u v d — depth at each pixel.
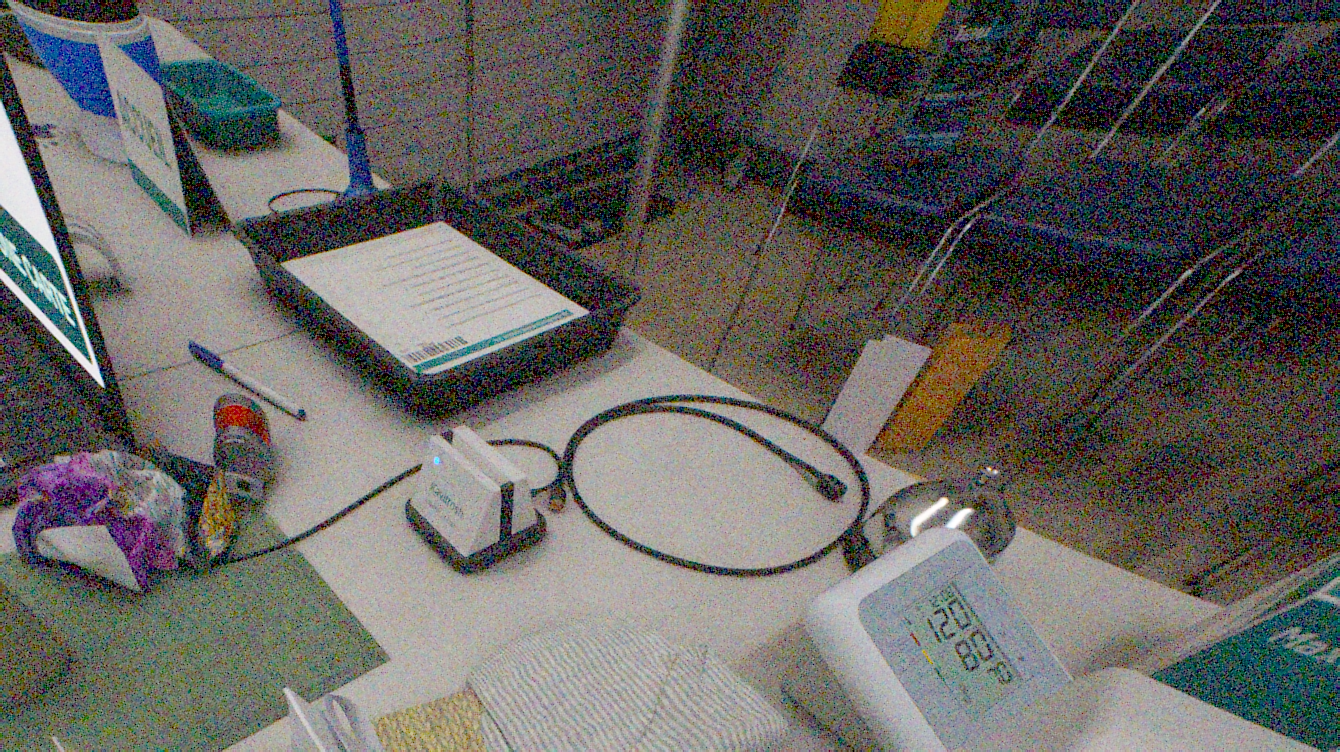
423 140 2.324
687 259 2.440
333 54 2.033
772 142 2.757
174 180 0.591
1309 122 1.652
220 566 0.364
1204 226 1.299
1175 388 1.879
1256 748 0.137
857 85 2.106
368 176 0.642
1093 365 1.397
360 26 2.039
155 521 0.337
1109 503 1.605
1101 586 0.372
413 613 0.348
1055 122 1.847
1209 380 1.892
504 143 2.519
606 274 0.516
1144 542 1.118
